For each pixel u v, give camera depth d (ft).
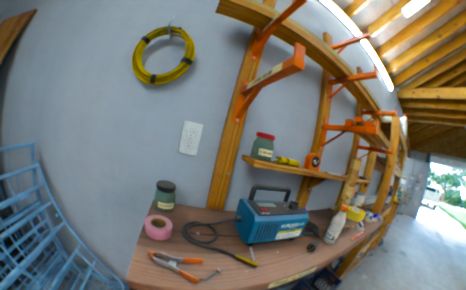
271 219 1.164
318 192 2.537
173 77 1.399
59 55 0.614
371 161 3.038
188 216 1.403
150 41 1.190
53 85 0.700
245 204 1.330
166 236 0.924
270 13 1.148
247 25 1.653
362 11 2.235
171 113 1.560
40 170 0.635
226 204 1.940
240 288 0.647
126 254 1.488
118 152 1.382
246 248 1.117
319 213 2.232
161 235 0.888
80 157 1.139
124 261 1.470
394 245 3.882
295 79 2.022
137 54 1.132
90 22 0.737
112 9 0.846
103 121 1.247
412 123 6.431
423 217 7.169
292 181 2.252
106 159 1.322
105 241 1.336
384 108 3.622
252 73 1.669
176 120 1.592
